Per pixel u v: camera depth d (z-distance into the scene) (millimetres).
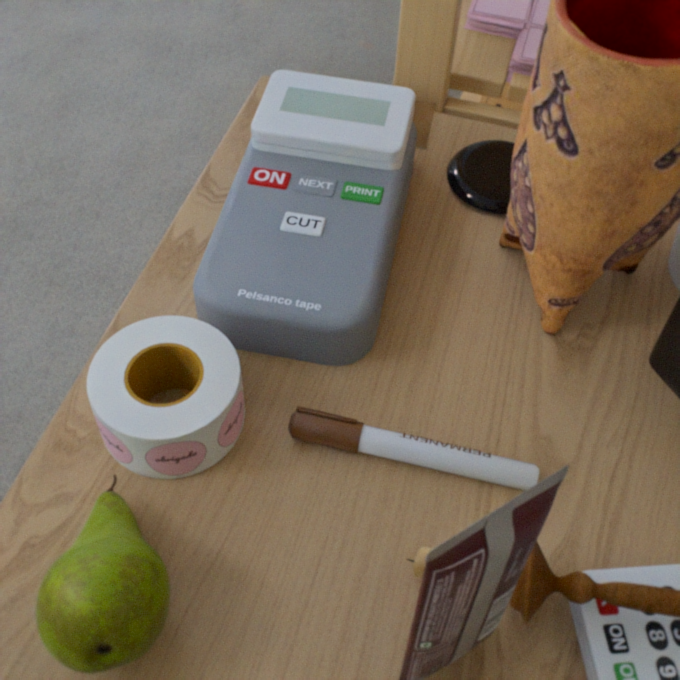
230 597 436
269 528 459
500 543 301
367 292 508
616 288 566
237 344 525
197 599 434
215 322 513
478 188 604
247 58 2032
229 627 426
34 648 418
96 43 2053
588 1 461
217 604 433
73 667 384
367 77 1999
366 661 418
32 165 1792
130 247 1661
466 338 538
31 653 417
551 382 520
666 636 413
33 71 1982
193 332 483
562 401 512
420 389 514
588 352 534
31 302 1573
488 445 492
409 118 579
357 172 568
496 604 361
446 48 663
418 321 546
